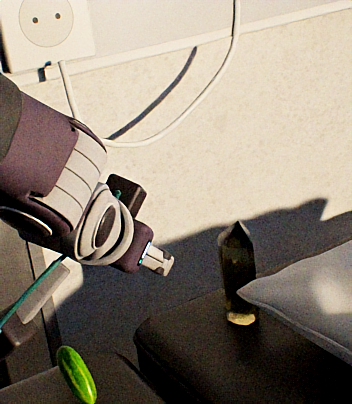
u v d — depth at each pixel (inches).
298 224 39.35
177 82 33.42
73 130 13.88
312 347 27.28
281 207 38.45
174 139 34.18
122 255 19.38
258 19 32.20
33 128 12.98
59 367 26.72
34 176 13.19
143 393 26.92
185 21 30.52
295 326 25.98
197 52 33.49
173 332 29.27
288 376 25.90
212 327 29.20
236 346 27.87
